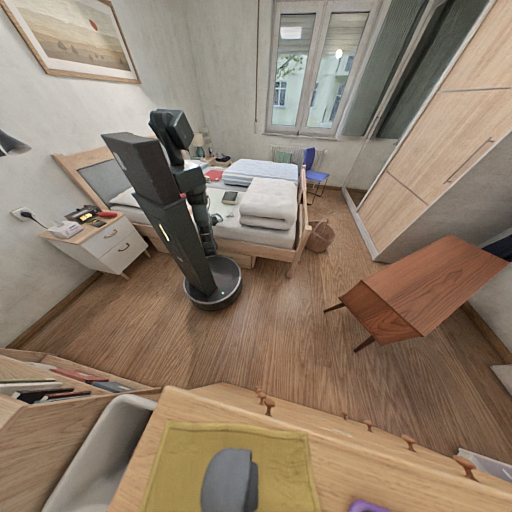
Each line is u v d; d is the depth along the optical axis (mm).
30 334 1130
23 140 958
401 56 1831
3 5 812
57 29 1002
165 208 547
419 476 245
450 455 817
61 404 447
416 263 1004
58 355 1067
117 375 1002
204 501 194
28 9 889
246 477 206
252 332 1214
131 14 1401
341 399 957
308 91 2352
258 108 2536
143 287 1463
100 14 1190
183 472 239
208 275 1013
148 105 1715
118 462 646
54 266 1200
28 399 515
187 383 986
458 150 1129
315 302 1413
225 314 1307
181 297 1403
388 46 1775
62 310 1285
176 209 590
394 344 1187
